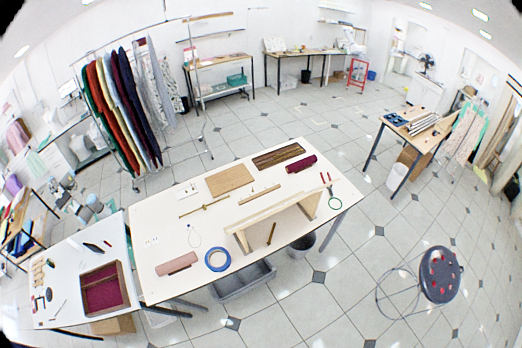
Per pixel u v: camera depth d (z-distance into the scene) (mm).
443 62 2538
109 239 818
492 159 2137
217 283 1477
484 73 2851
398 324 1135
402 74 5680
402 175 2041
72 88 1668
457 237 1585
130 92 1331
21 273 937
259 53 3288
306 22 3129
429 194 2028
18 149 1242
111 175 2297
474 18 718
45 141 1614
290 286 1470
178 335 1150
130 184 2183
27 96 1097
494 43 883
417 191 2066
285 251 1676
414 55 5317
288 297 1410
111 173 2324
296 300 1391
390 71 5302
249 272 1548
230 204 982
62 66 1392
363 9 3238
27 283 904
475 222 1667
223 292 1428
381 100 3703
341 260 1597
